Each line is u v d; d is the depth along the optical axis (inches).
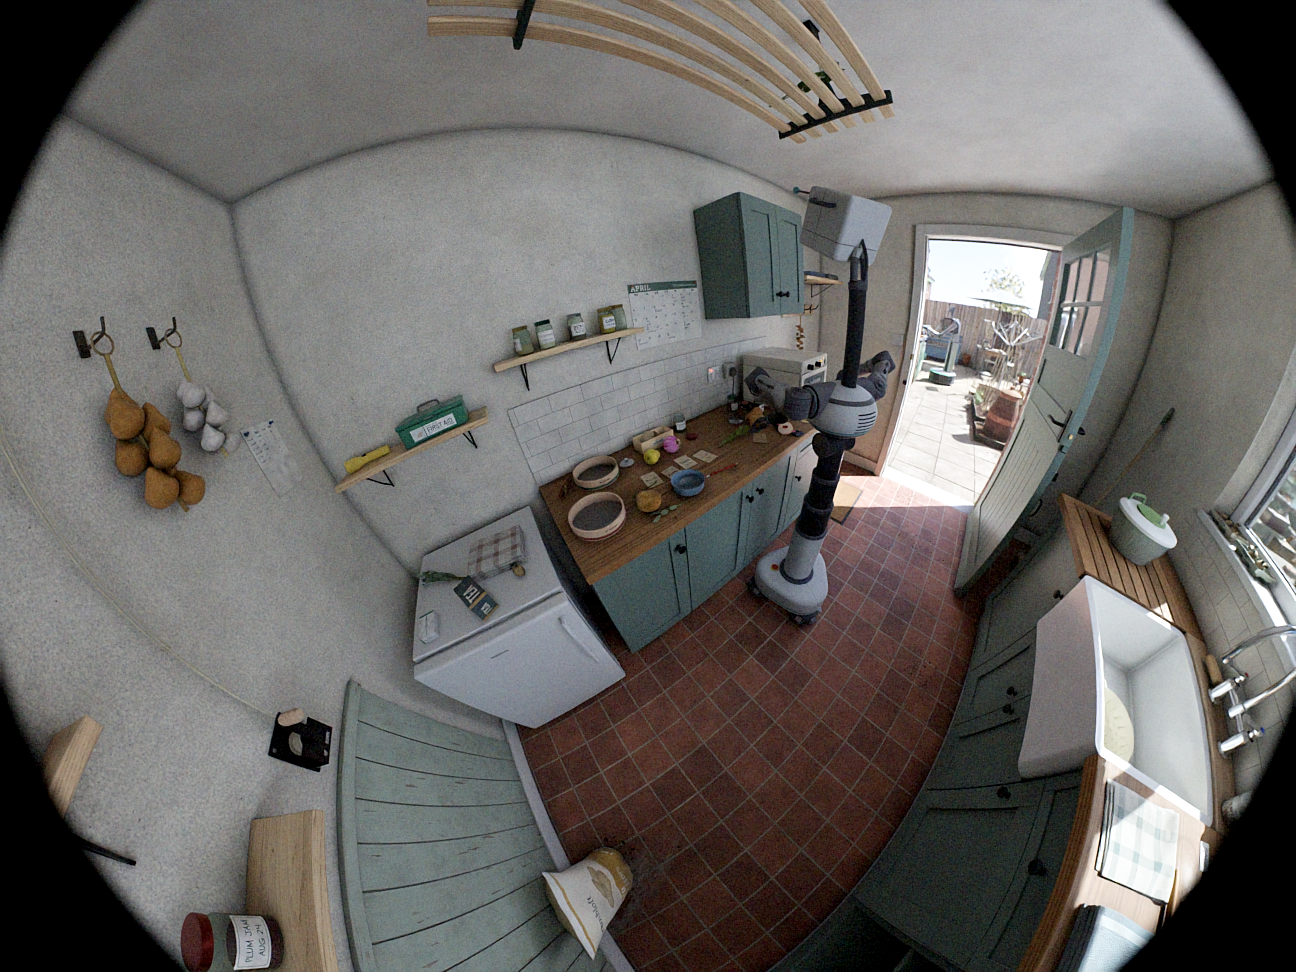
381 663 18.83
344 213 14.22
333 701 10.31
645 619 41.51
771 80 9.76
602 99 18.67
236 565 7.14
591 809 23.84
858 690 32.53
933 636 34.29
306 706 7.63
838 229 18.30
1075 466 23.55
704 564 45.20
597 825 21.59
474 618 25.46
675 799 24.78
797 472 54.39
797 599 43.43
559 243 31.77
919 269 44.61
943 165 20.43
